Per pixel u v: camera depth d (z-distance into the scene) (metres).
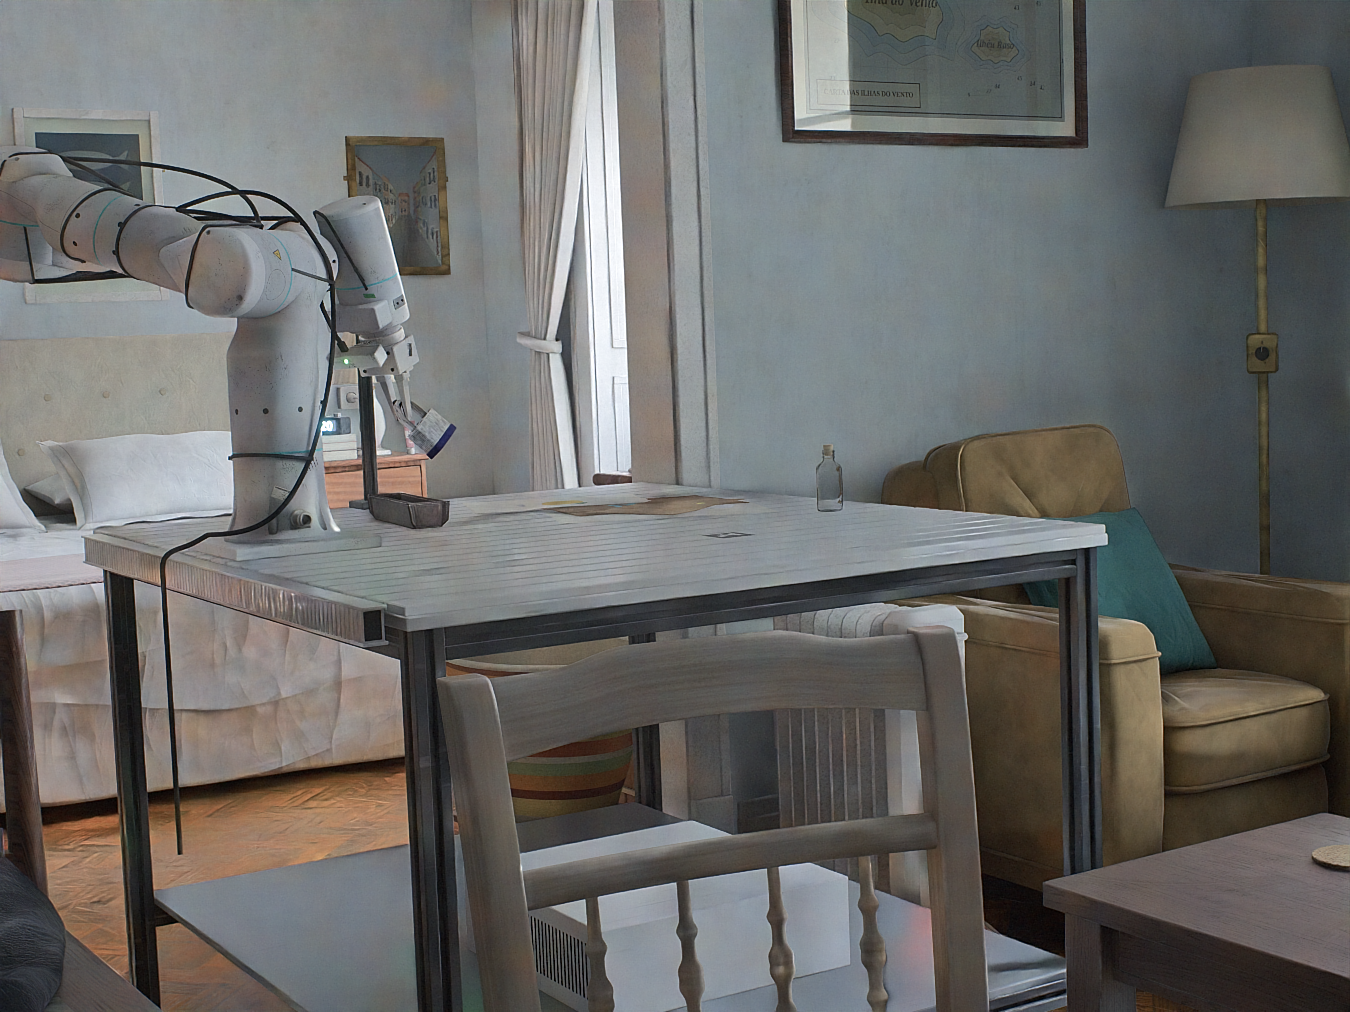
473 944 2.831
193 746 4.829
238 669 4.881
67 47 6.731
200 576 2.598
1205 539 4.417
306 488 2.690
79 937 3.756
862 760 3.380
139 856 3.175
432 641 2.137
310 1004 2.640
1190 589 3.795
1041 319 4.112
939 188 3.944
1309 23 4.272
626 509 3.085
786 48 3.699
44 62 6.693
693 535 2.714
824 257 3.799
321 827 4.530
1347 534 4.297
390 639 2.197
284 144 7.169
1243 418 4.461
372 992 2.679
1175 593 3.673
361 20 7.303
